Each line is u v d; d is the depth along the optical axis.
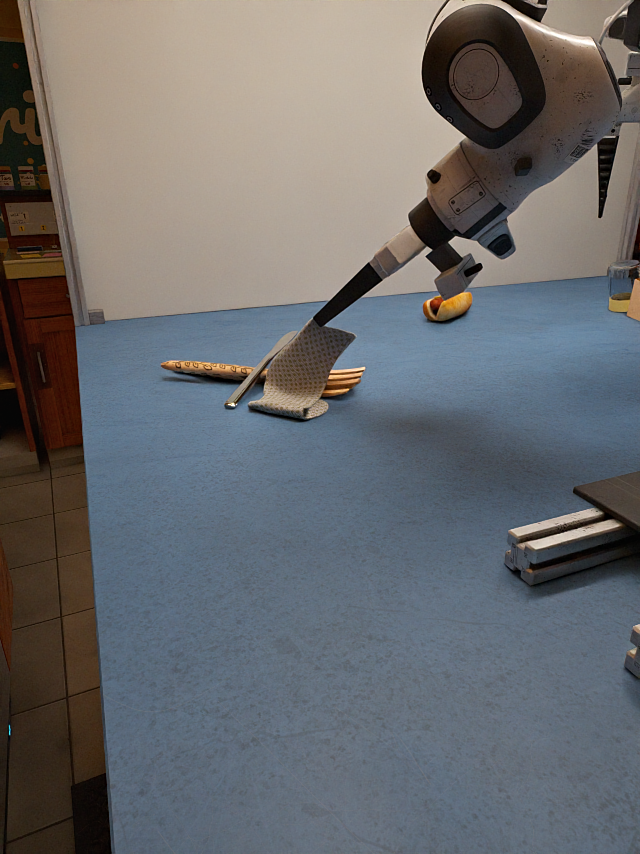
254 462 0.604
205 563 0.444
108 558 0.452
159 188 1.205
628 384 0.814
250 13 1.157
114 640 0.370
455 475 0.570
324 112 1.274
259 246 1.322
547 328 1.128
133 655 0.358
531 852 0.249
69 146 1.122
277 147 1.263
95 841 1.143
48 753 1.329
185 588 0.417
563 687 0.330
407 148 1.371
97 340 1.097
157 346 1.049
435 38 0.498
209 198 1.248
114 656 0.357
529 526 0.428
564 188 1.570
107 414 0.739
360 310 1.316
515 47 0.482
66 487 2.509
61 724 1.401
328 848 0.252
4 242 4.015
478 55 0.487
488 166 0.554
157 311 1.289
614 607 0.391
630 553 0.441
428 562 0.441
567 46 0.495
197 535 0.480
